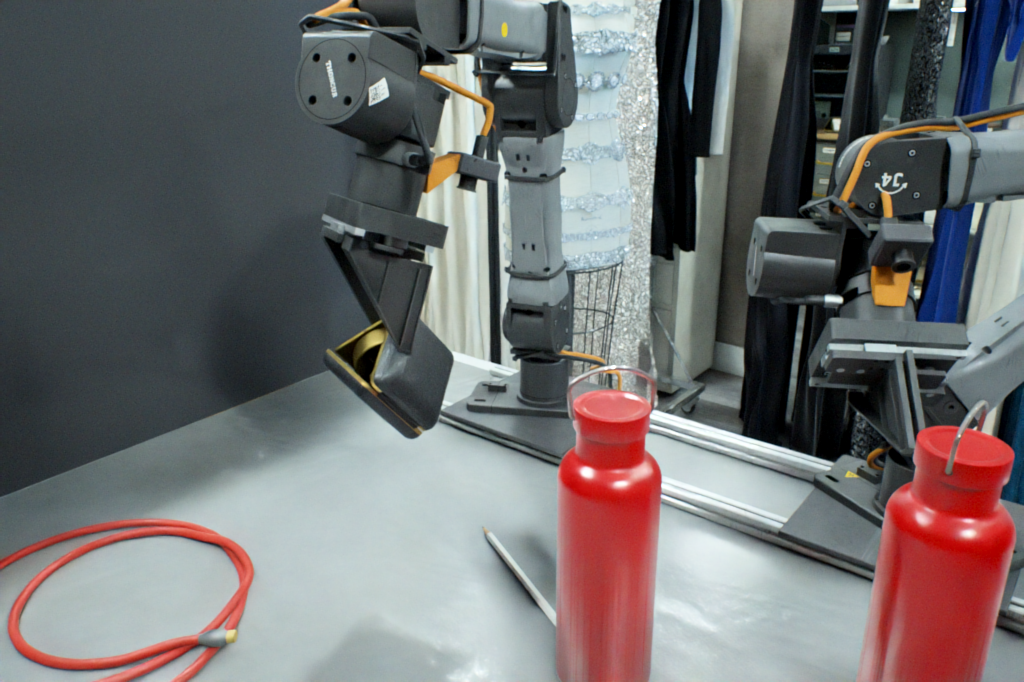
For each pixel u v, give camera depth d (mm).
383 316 621
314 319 1157
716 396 3304
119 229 910
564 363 980
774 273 664
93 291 902
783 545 770
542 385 978
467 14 671
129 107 891
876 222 644
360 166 616
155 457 952
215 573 742
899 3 4059
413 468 921
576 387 1042
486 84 835
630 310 2842
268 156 1042
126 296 933
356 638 659
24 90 806
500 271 2901
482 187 2830
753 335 2731
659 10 2524
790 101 2516
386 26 604
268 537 795
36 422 883
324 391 1127
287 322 1121
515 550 771
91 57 849
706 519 818
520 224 894
